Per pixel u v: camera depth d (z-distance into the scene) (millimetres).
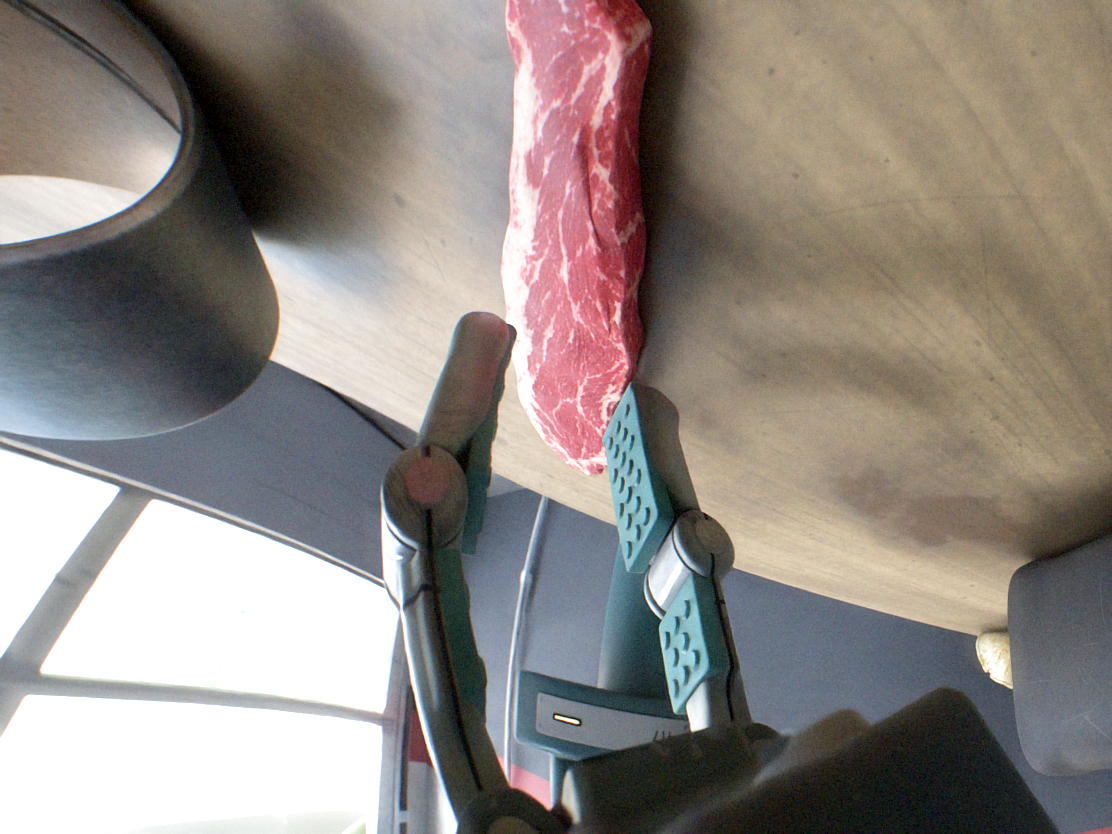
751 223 60
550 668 846
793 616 1053
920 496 159
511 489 1014
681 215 53
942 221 68
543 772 713
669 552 56
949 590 266
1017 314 90
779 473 134
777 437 117
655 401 63
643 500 55
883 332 90
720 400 99
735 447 118
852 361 97
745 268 68
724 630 55
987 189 63
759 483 138
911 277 78
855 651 1042
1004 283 82
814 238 66
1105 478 159
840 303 81
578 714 278
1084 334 96
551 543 994
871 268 75
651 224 51
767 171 52
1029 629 188
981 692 1043
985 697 1039
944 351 98
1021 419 124
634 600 407
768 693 971
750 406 103
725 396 98
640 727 330
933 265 77
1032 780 974
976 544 205
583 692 291
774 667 997
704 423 105
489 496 985
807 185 57
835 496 152
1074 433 133
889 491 154
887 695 1013
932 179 60
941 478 150
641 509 55
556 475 105
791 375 97
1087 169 60
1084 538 210
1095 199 66
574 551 1004
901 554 208
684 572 57
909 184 61
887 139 53
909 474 145
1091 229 72
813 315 82
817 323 84
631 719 325
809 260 70
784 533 175
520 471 95
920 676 1040
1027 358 103
